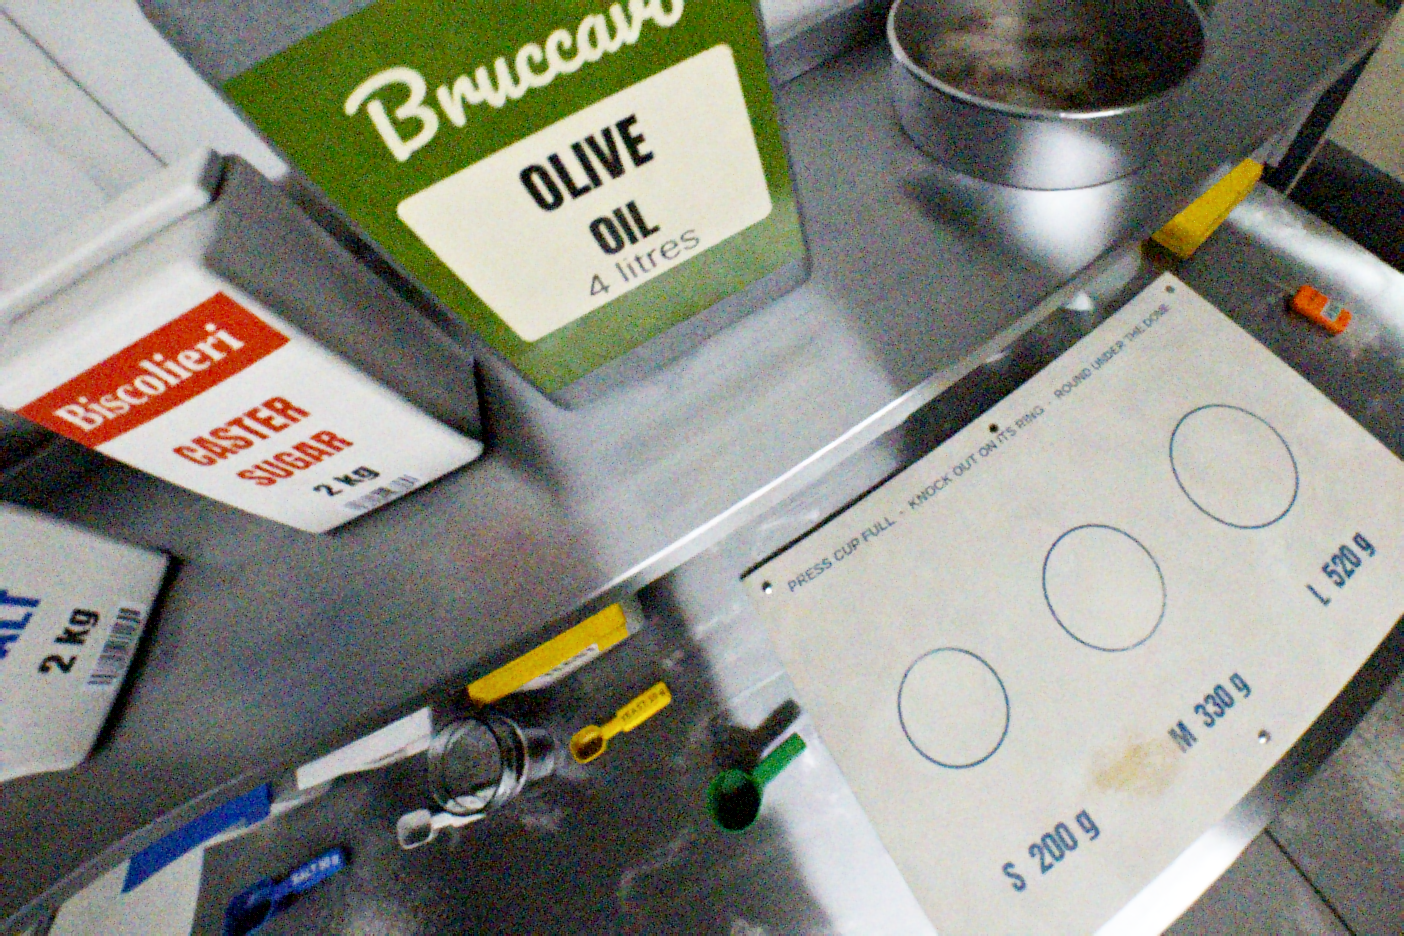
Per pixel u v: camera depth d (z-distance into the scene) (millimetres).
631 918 432
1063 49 419
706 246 265
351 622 255
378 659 241
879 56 465
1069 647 511
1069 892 380
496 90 173
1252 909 771
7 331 281
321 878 464
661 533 260
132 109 264
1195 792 403
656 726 549
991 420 680
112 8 233
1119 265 787
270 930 448
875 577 597
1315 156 1552
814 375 297
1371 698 411
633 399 310
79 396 167
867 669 541
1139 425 634
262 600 269
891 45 369
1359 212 1491
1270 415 599
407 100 161
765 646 583
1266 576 500
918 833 438
